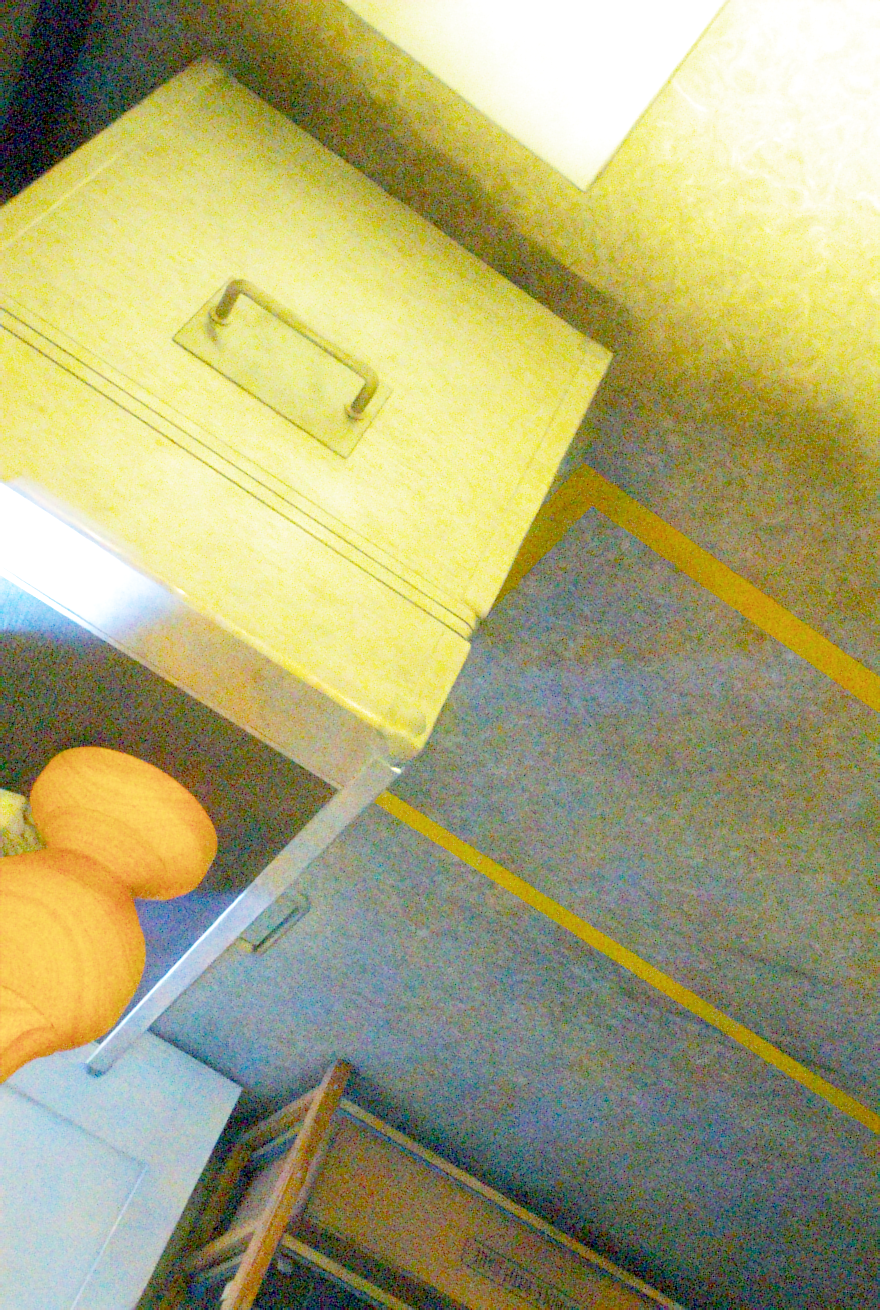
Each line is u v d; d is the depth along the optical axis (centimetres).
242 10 119.3
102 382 87.7
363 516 93.1
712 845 176.1
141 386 89.4
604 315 128.1
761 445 132.2
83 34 125.6
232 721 89.0
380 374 102.3
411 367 104.6
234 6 119.3
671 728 163.6
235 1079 276.1
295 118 124.7
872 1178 219.9
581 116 109.6
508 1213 255.1
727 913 184.9
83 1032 87.9
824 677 150.0
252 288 93.5
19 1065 86.0
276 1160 271.5
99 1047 133.3
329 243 107.8
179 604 82.5
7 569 85.8
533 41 106.8
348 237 109.5
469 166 122.3
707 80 110.4
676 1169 240.0
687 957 195.0
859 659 146.6
